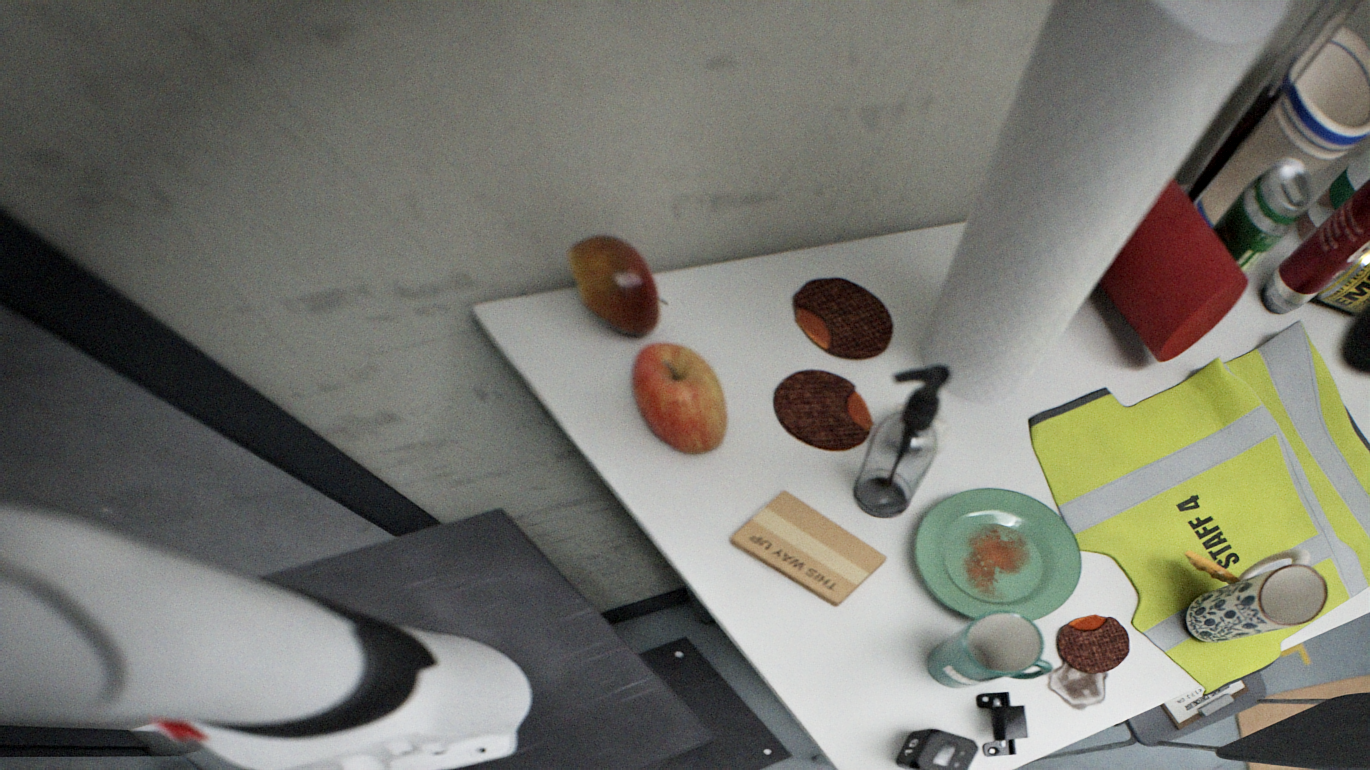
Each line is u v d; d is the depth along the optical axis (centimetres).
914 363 42.0
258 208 26.4
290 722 23.0
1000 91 34.2
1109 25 21.6
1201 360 49.2
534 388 35.4
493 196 29.5
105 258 26.1
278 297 30.3
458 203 29.2
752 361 38.8
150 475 82.8
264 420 36.4
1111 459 47.4
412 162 26.9
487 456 48.3
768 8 26.3
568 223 32.2
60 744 75.2
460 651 32.0
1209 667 52.7
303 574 33.3
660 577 90.1
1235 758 70.7
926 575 42.3
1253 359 50.4
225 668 17.8
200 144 23.6
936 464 43.3
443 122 25.9
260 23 21.1
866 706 43.8
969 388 42.0
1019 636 39.1
